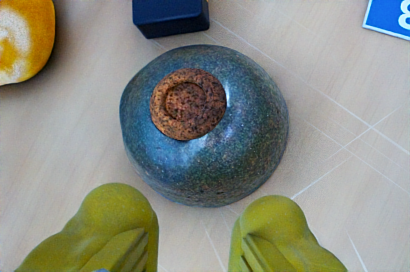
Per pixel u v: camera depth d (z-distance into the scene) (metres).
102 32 0.383
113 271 0.091
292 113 0.370
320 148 0.366
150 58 0.379
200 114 0.293
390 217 0.358
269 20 0.381
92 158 0.369
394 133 0.366
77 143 0.371
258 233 0.117
